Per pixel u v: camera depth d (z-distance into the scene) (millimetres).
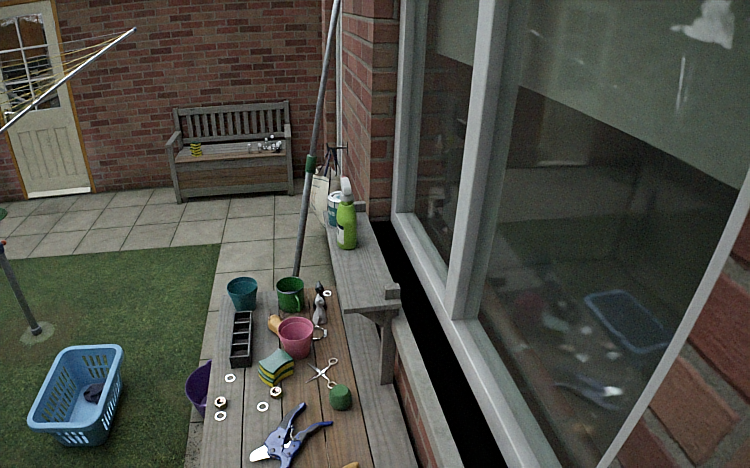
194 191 4156
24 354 2318
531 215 2057
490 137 789
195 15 3759
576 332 1778
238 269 3227
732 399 231
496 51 707
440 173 1515
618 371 1571
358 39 1485
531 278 2131
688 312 349
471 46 1011
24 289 2884
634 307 1921
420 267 1233
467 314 1010
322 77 1588
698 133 427
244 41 3978
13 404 1989
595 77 594
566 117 1820
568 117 1822
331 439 1083
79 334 2519
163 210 4066
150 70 3926
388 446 1068
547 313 1892
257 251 3455
